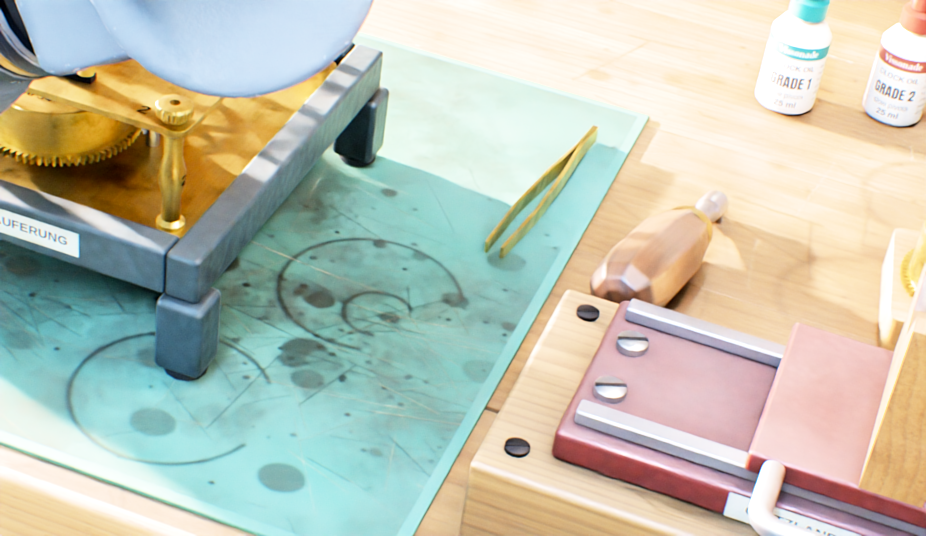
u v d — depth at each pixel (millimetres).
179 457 679
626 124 918
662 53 987
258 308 758
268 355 734
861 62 1008
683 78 968
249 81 505
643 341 681
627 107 935
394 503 674
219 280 770
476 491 647
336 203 828
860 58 1012
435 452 700
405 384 730
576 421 642
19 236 705
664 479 634
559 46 979
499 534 654
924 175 918
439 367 742
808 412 640
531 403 671
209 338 707
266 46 502
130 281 698
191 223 709
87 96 683
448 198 843
